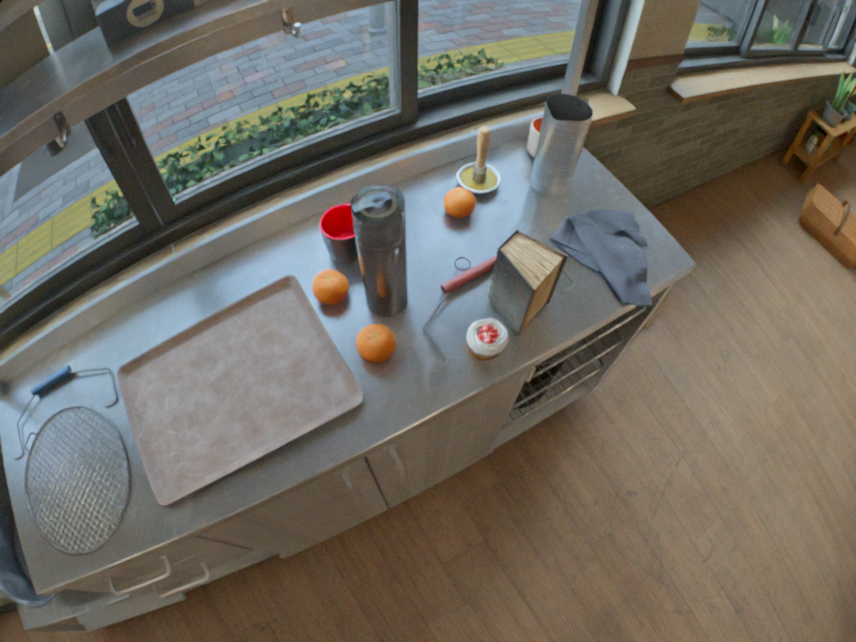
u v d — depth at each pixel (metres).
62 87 0.339
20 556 0.890
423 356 0.837
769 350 1.822
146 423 0.752
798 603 1.267
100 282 0.951
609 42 1.177
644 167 1.808
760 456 1.590
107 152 0.709
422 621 1.333
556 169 0.945
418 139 1.176
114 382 0.788
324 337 0.835
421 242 0.952
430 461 1.137
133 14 0.358
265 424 0.765
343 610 1.339
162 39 0.363
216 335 0.840
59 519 0.646
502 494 1.544
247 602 1.326
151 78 0.531
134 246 0.956
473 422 1.035
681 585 1.367
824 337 1.864
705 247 2.081
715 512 1.493
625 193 1.044
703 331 1.858
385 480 1.067
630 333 1.253
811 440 1.611
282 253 0.934
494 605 1.361
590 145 1.495
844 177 2.555
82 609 0.862
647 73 1.298
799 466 1.559
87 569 0.610
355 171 1.114
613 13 1.094
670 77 1.369
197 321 0.857
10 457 0.687
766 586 1.327
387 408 0.791
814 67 1.818
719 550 1.420
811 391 1.724
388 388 0.807
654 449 1.618
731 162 2.276
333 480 0.860
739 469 1.568
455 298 0.893
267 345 0.834
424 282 0.908
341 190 0.965
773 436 1.629
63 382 0.780
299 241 0.949
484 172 0.990
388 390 0.805
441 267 0.925
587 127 0.855
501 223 0.982
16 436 0.712
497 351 0.806
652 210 2.173
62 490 0.675
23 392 0.760
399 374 0.820
